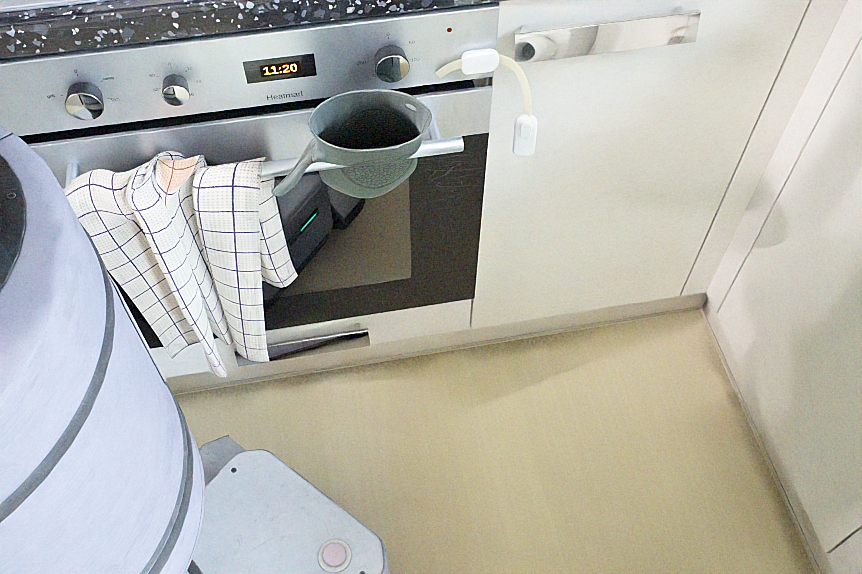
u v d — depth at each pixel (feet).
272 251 3.823
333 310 4.487
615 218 4.401
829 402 4.034
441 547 4.799
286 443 5.160
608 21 3.235
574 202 4.224
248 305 3.776
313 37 3.037
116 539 1.802
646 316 5.680
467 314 4.899
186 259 3.455
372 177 3.571
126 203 3.226
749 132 4.035
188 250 3.441
